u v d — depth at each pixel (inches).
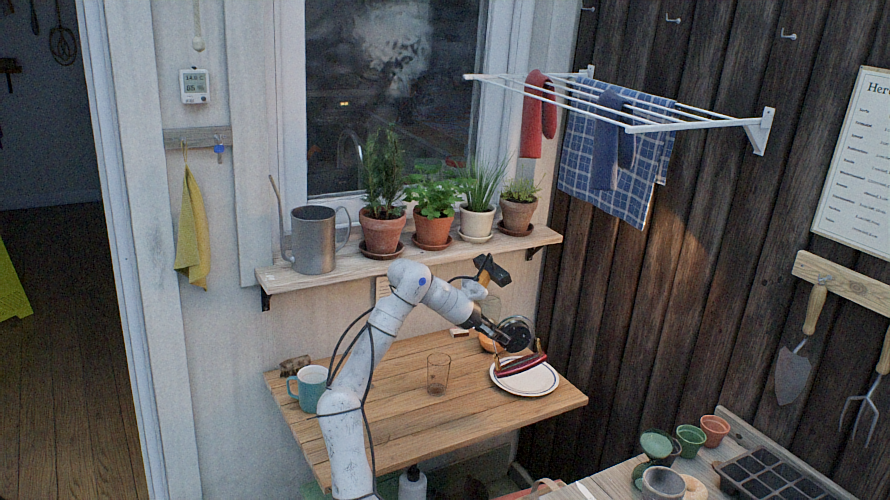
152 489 80.13
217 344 66.97
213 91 57.29
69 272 150.50
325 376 66.26
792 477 56.20
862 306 50.69
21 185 181.95
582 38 73.38
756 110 56.48
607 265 75.57
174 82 55.37
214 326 66.02
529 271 86.24
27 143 178.81
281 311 69.36
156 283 60.77
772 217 56.64
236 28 55.82
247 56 57.18
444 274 78.96
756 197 57.44
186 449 69.29
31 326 128.23
